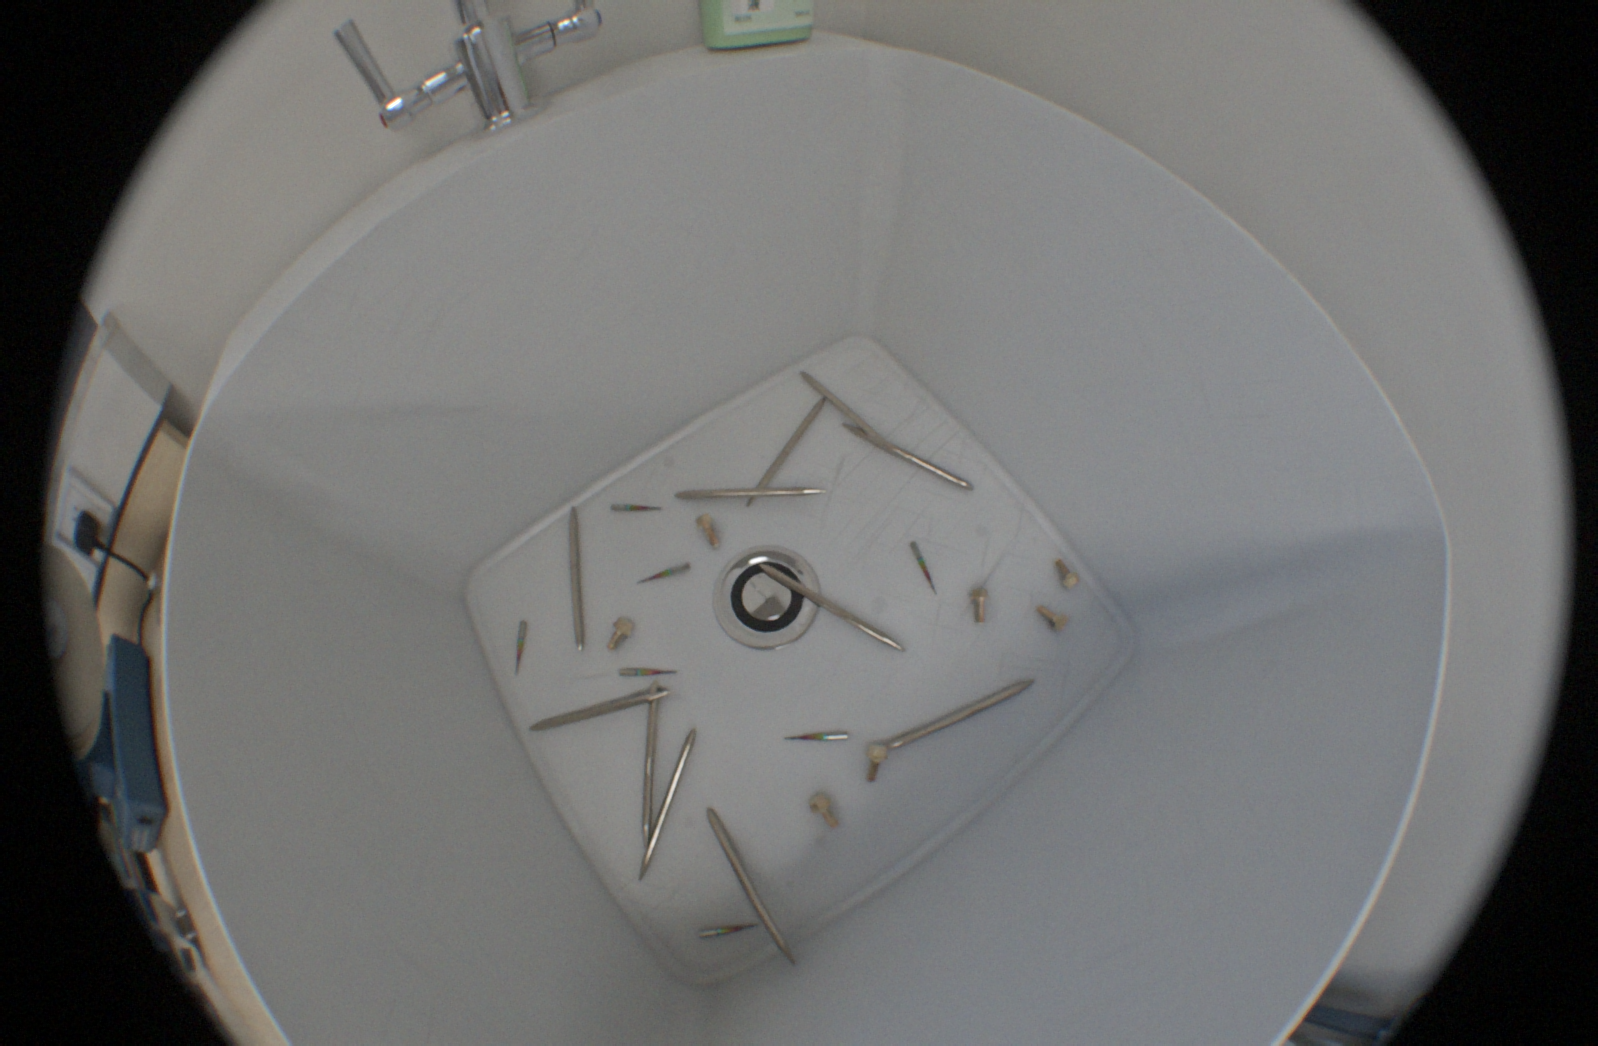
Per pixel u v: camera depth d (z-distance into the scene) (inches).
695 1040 7.30
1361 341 5.16
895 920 9.48
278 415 6.20
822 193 12.35
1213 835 4.87
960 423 17.50
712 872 11.96
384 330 7.38
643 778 12.75
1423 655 2.61
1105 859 6.63
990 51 8.75
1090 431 12.33
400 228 5.98
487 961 5.58
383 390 8.39
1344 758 3.34
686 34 8.88
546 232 8.60
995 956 6.10
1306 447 6.35
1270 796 4.37
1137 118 7.13
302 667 5.94
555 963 7.16
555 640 14.60
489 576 15.41
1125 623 14.61
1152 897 4.81
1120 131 7.88
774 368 18.06
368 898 4.20
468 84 5.23
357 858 4.62
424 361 8.79
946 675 14.25
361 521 10.08
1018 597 15.16
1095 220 8.26
